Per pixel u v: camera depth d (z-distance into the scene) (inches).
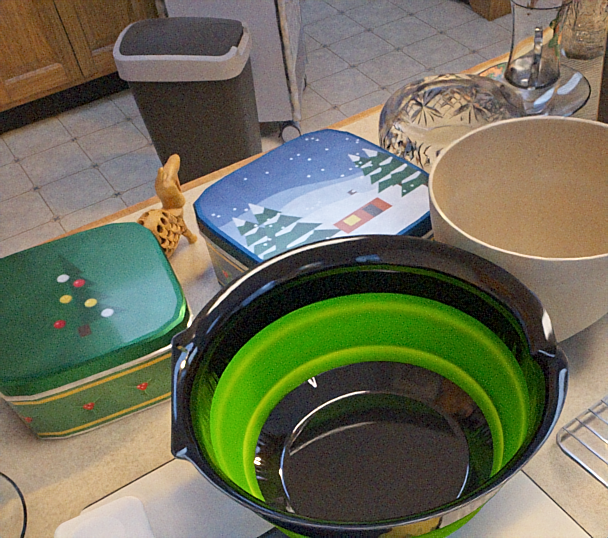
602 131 20.09
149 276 20.64
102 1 93.65
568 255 22.53
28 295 20.47
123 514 18.66
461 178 20.79
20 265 21.28
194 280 24.44
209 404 16.99
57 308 20.08
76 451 20.45
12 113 99.80
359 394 20.56
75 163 95.54
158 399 21.06
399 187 22.07
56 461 20.29
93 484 19.75
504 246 22.76
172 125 75.99
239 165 28.24
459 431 19.56
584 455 19.35
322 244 18.07
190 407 15.73
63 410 19.81
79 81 99.44
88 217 88.42
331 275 18.48
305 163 23.11
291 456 19.44
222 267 22.72
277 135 96.57
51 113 102.62
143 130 99.30
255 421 19.05
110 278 20.69
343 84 103.30
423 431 19.66
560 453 19.43
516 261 16.99
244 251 20.73
